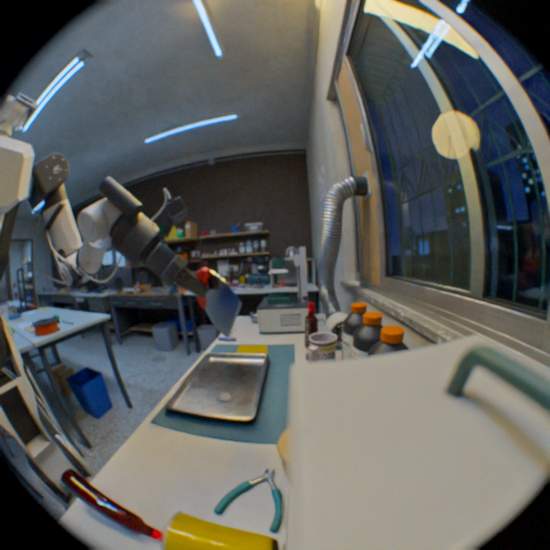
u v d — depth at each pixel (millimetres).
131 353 2020
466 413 51
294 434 69
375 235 671
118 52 416
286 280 2457
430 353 113
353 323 517
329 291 895
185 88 1133
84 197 2619
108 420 858
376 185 597
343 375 108
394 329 336
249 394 452
